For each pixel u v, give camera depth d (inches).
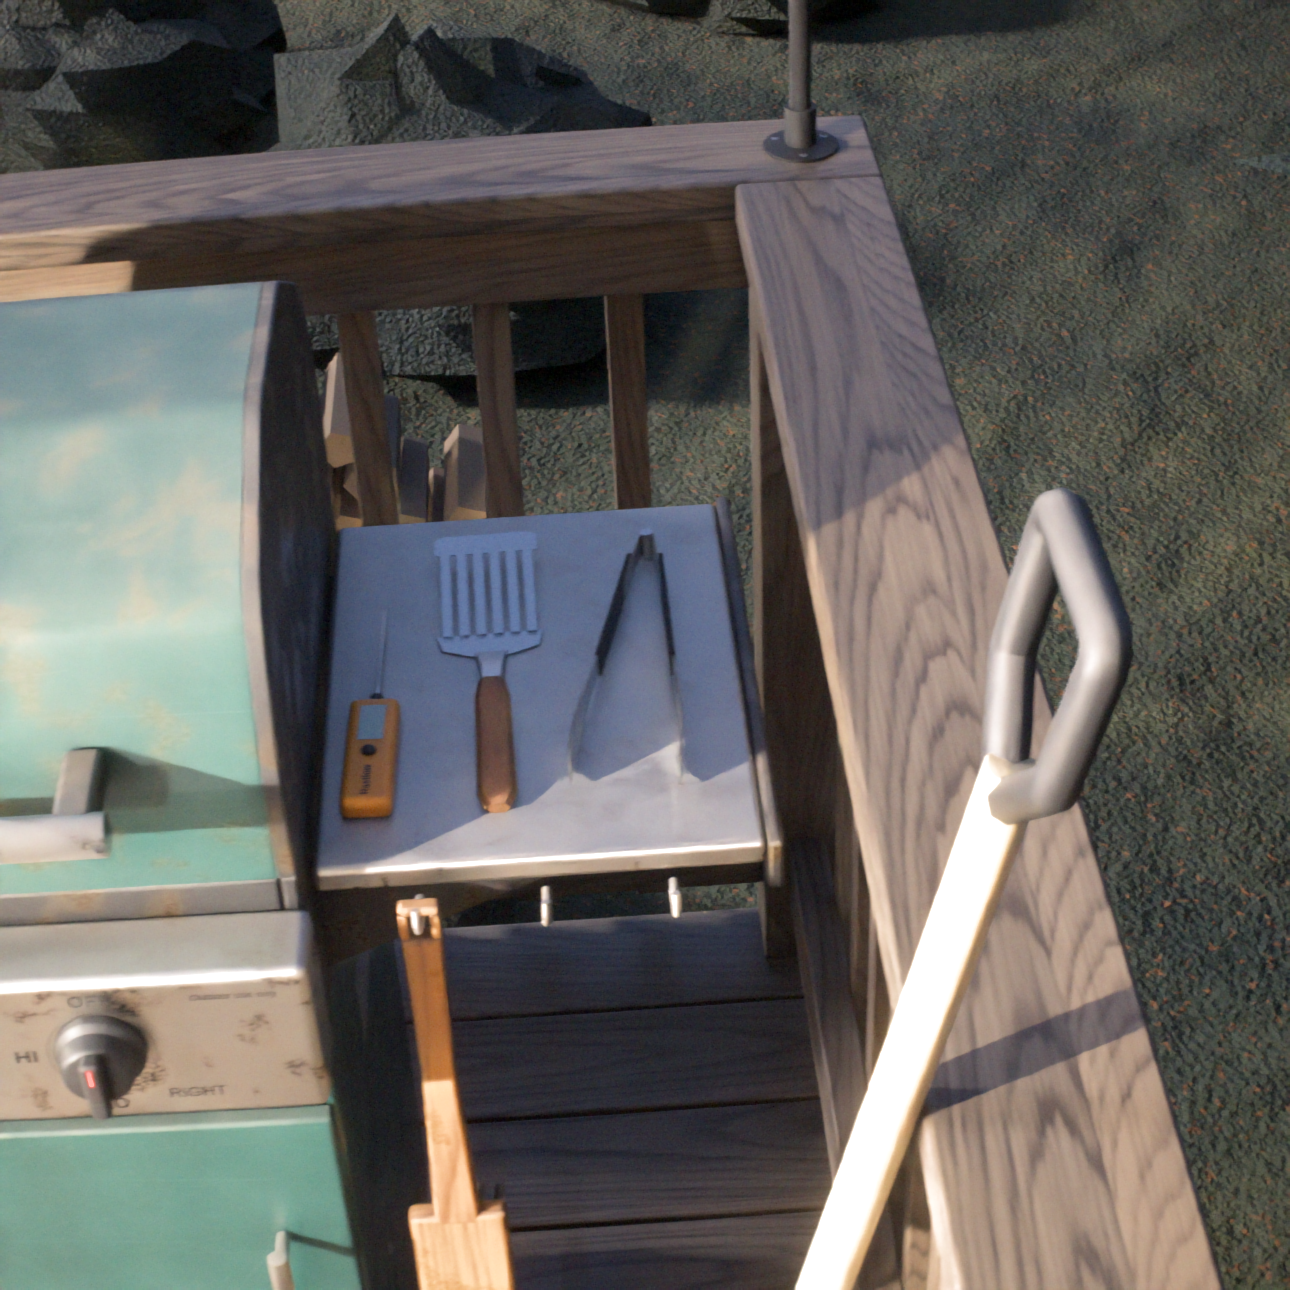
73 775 55.27
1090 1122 48.06
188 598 55.45
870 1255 83.49
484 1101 99.39
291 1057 58.89
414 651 66.89
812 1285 51.47
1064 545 41.09
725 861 60.30
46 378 59.20
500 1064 101.05
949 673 60.09
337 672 66.27
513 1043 102.01
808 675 96.32
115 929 58.55
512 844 60.29
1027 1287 44.80
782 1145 96.79
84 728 56.11
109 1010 57.64
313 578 66.51
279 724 57.03
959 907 44.85
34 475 56.89
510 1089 99.88
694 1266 92.01
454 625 67.79
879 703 59.25
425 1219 65.59
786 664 95.93
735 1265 91.96
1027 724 43.89
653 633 67.10
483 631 67.20
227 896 58.79
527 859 59.96
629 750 63.06
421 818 61.22
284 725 57.97
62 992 57.23
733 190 82.68
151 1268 65.69
